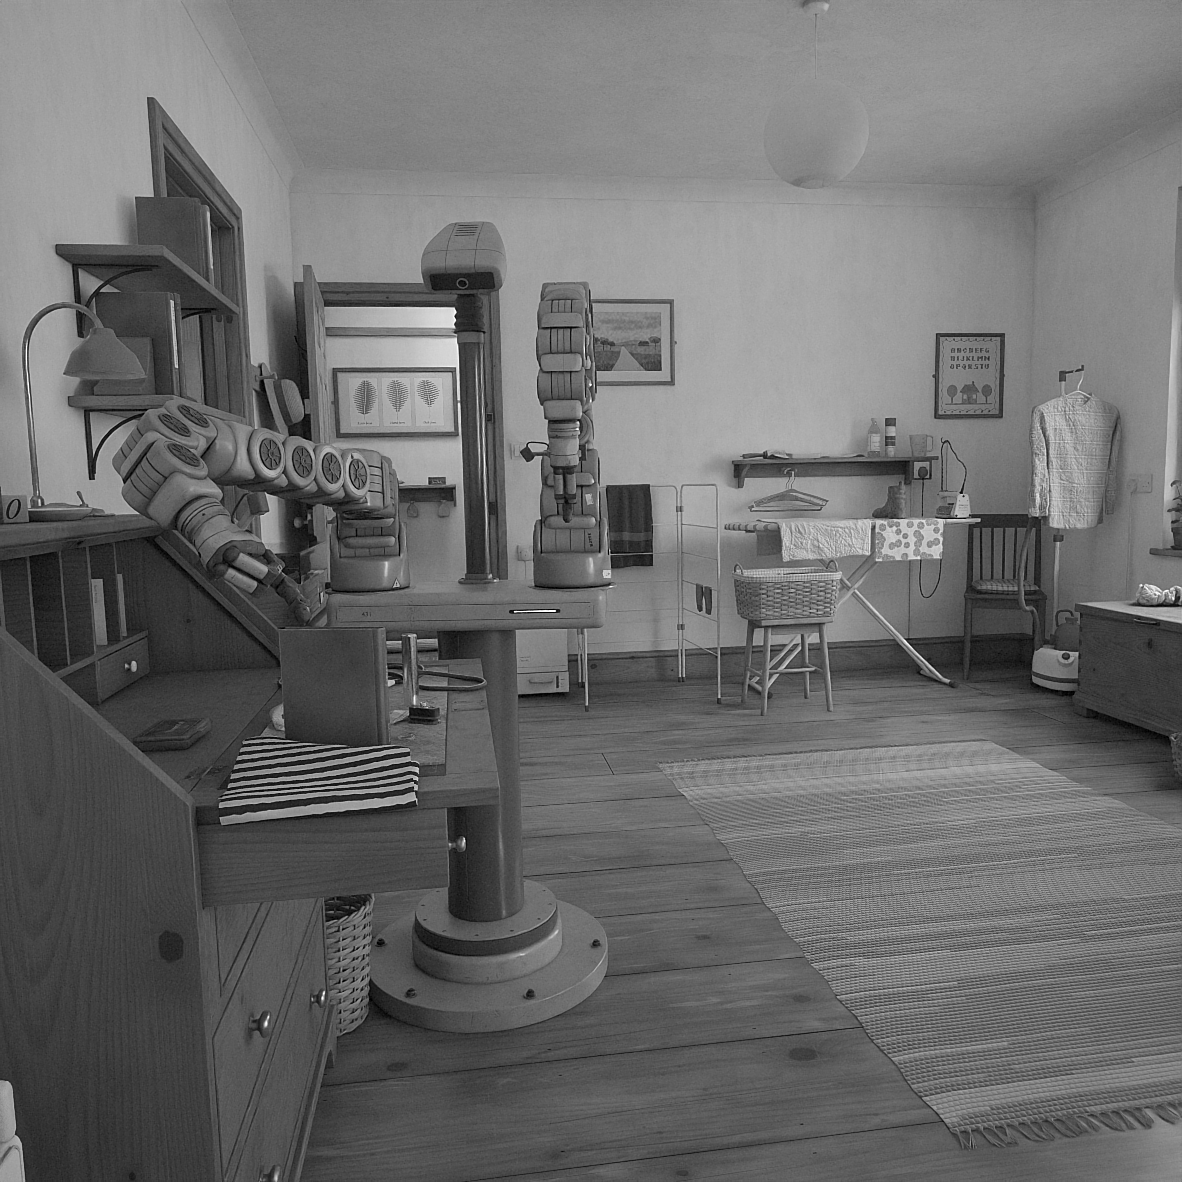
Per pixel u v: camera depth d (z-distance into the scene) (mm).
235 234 3351
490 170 4625
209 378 3380
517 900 2073
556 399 1731
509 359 4848
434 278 1936
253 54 3339
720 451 5061
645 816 3054
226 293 3359
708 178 4809
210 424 1325
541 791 3322
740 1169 1483
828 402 5120
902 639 4888
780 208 4970
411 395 6092
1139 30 3301
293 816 949
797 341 5059
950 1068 1715
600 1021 1898
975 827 2883
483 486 2048
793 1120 1593
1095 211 4698
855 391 5136
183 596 1659
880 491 5217
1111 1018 1861
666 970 2091
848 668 5277
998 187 5059
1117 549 4632
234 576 1136
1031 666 5205
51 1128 949
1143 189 4370
